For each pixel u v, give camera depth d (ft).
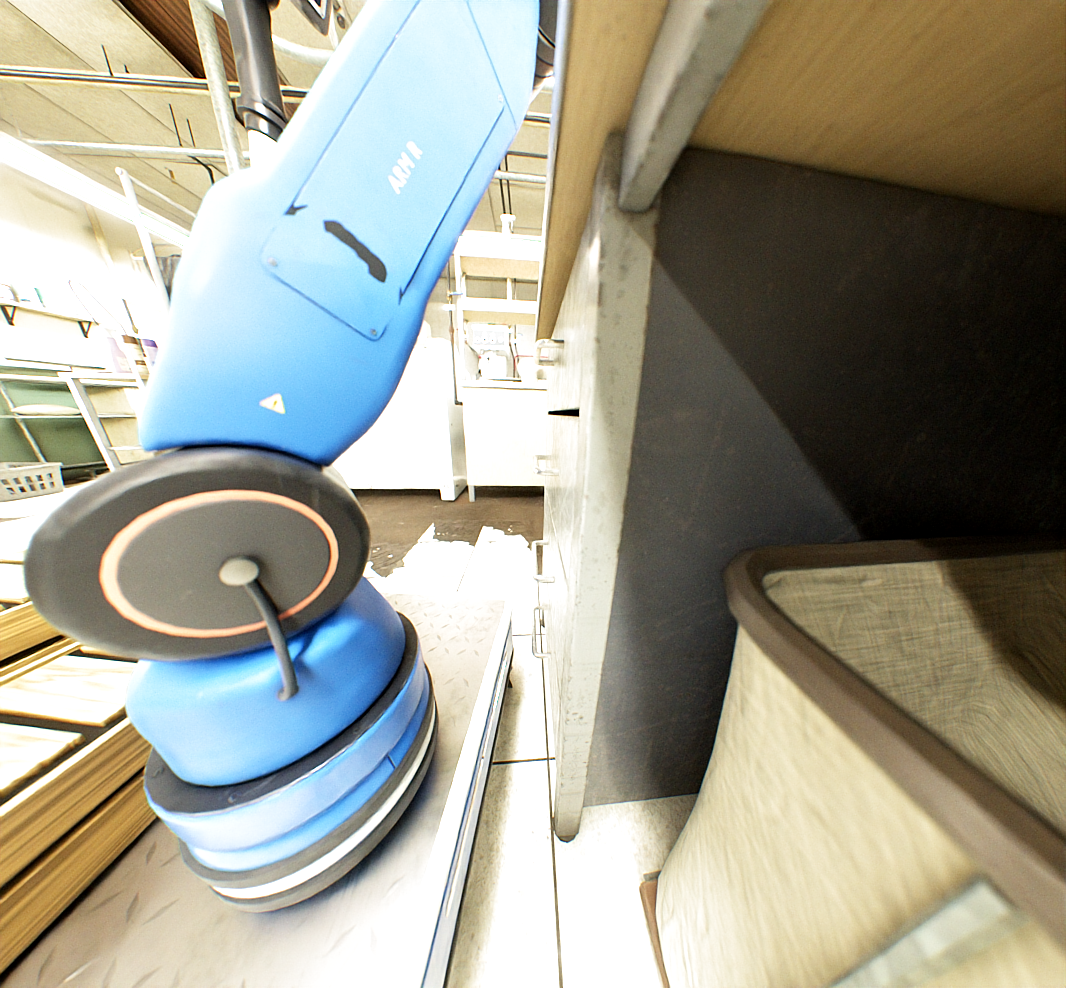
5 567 1.132
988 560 0.709
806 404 0.696
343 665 0.636
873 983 0.267
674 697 1.044
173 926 0.638
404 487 6.514
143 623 0.419
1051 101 0.394
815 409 0.703
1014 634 0.819
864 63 0.371
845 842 0.325
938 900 0.230
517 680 2.238
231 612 0.488
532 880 1.230
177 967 0.588
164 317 9.415
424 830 0.835
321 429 0.579
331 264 0.516
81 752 0.679
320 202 0.493
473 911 1.139
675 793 1.305
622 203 0.506
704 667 1.001
